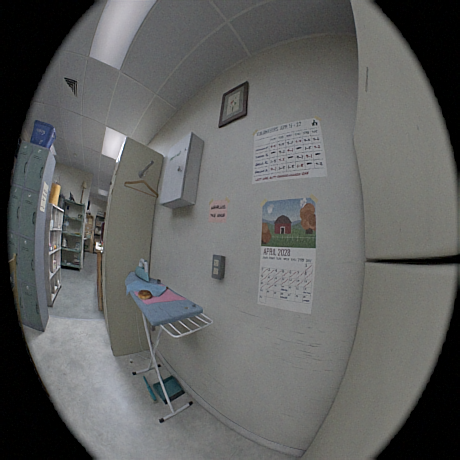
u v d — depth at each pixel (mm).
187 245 1070
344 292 460
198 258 980
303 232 603
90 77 585
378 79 106
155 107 1517
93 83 696
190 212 1093
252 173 799
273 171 722
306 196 610
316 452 173
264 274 691
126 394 600
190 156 999
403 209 136
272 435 468
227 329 777
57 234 1113
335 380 388
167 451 313
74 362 419
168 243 1250
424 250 65
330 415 284
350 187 484
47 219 704
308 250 580
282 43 746
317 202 577
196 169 1056
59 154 1410
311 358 489
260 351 642
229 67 1080
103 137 1746
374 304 255
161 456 253
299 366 513
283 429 448
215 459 352
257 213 754
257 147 796
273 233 689
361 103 250
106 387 516
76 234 2471
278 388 543
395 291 151
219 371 770
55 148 1125
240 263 780
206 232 960
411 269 101
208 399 791
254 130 825
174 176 1039
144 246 1414
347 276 462
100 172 3045
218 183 948
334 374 401
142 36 555
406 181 114
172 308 719
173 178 1044
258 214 750
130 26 380
